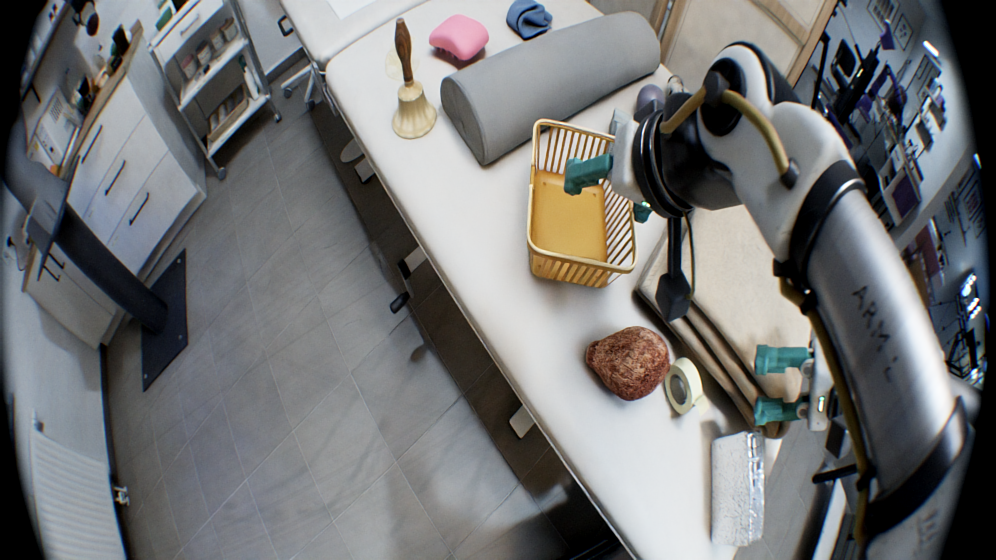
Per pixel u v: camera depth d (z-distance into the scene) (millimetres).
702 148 158
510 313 416
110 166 635
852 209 63
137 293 820
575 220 465
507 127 464
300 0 740
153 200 953
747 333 316
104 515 418
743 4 530
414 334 1121
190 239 1215
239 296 1127
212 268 1165
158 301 984
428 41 619
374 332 1116
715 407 375
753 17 534
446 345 1113
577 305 423
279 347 1068
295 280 1169
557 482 965
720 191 163
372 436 989
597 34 532
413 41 619
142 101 691
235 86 1433
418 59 593
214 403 954
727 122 125
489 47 616
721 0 564
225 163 1399
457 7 678
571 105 515
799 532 803
